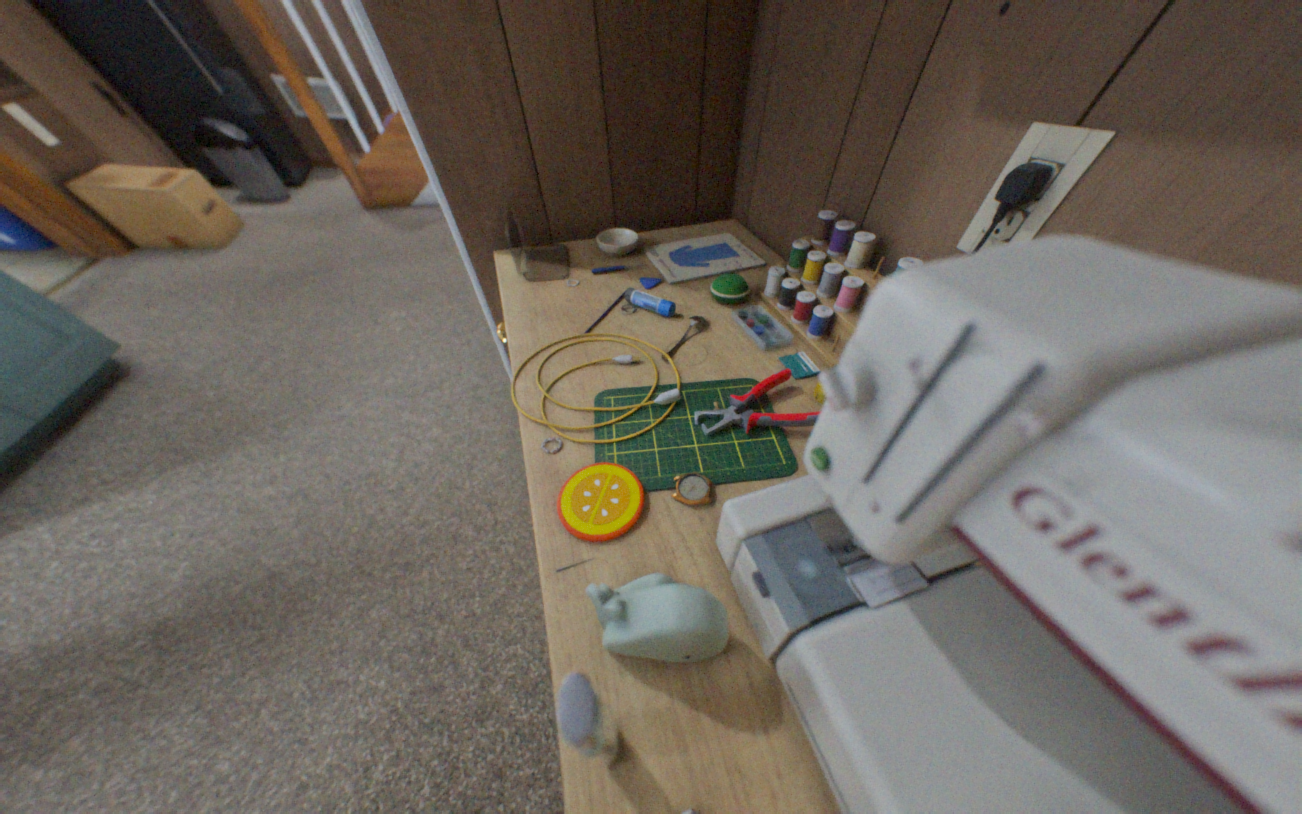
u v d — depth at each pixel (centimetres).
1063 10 40.2
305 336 188.7
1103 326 13.9
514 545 118.8
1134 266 16.4
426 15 64.4
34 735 95.7
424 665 98.6
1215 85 34.3
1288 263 33.0
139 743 93.1
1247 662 11.7
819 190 70.4
